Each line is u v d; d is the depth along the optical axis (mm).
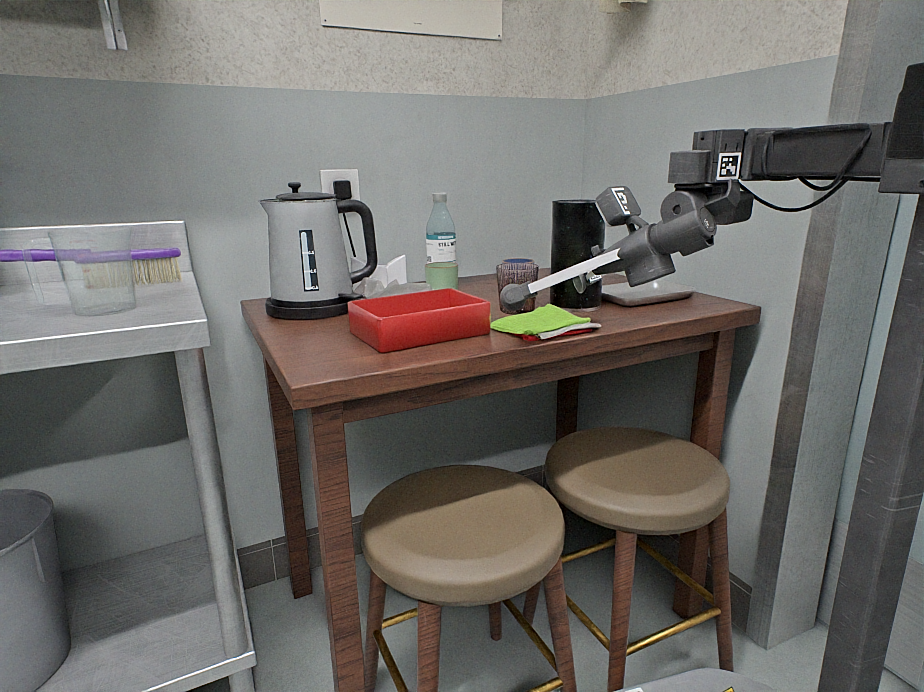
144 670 992
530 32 1401
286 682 1200
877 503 552
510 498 1001
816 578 1271
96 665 1006
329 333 991
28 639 935
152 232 1145
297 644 1292
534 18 1396
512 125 1443
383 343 874
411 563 854
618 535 1009
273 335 986
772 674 1202
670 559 1482
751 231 1137
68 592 1178
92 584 1198
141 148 1123
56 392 1169
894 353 521
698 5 1174
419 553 866
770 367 1144
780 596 1227
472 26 1332
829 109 977
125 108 1096
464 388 919
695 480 1049
